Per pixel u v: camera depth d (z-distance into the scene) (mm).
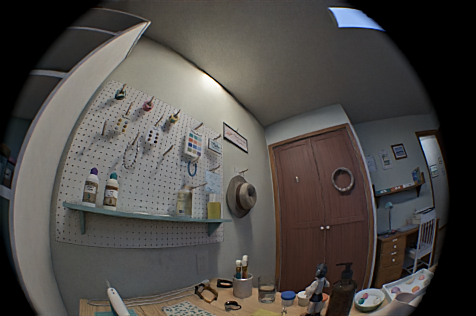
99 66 211
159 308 336
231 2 290
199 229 691
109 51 192
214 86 1076
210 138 823
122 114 422
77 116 275
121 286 352
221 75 1053
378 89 590
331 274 974
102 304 232
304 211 1351
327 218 1159
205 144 830
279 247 1418
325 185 1231
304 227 1309
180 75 764
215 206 683
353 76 662
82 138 311
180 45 681
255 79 1085
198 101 874
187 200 561
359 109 1070
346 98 1004
